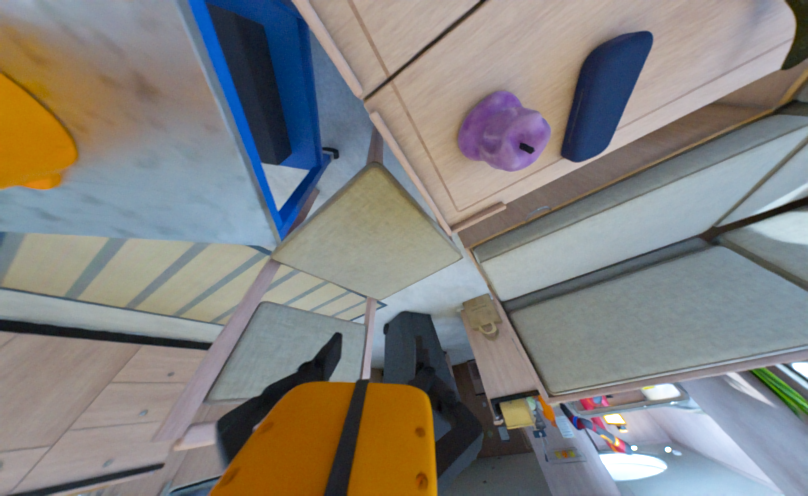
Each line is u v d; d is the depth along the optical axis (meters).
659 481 2.141
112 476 1.149
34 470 1.002
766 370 1.356
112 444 1.199
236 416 0.108
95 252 0.887
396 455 0.082
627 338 0.749
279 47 0.376
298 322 0.478
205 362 0.325
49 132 0.175
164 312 1.330
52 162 0.188
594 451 2.265
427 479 0.076
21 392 1.055
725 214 0.739
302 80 0.416
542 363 0.835
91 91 0.167
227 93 0.197
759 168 0.548
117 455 1.197
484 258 0.709
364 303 1.709
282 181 0.782
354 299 1.623
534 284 0.922
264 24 0.352
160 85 0.171
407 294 1.720
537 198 0.762
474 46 0.209
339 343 0.179
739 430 1.386
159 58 0.159
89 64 0.156
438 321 2.418
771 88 0.521
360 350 0.588
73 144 0.190
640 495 1.981
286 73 0.404
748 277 0.685
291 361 0.428
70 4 0.135
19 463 0.982
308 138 0.500
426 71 0.218
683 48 0.240
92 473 1.114
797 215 0.709
